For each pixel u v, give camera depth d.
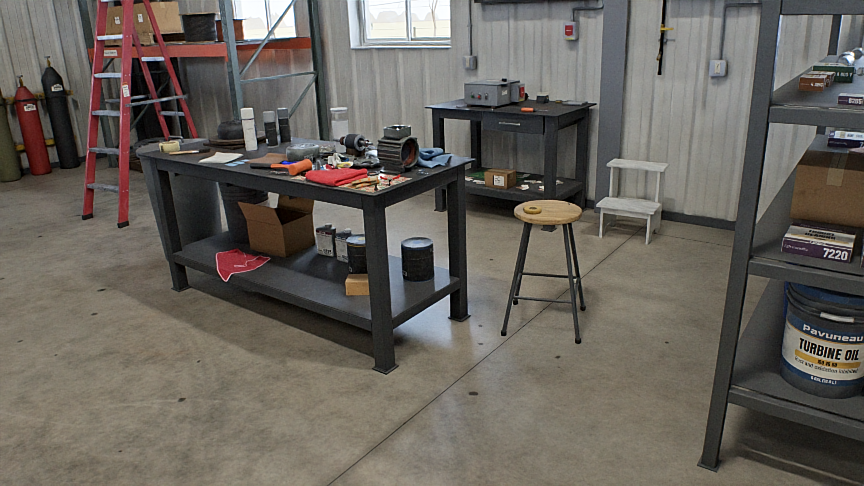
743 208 1.832
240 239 3.822
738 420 2.393
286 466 2.252
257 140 3.614
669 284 3.621
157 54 6.063
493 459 2.251
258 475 2.210
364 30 6.138
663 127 4.552
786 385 2.037
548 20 4.824
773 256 1.886
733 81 4.172
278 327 3.297
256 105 7.271
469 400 2.608
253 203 3.757
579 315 3.298
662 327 3.134
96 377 2.869
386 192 2.548
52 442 2.409
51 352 3.107
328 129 6.482
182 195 4.027
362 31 6.141
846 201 2.099
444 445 2.337
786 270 1.814
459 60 5.434
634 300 3.441
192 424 2.508
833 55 3.496
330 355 3.002
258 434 2.436
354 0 6.026
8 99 6.749
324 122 6.416
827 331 1.886
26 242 4.799
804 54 3.856
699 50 4.234
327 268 3.395
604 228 4.443
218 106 7.724
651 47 4.432
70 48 7.401
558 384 2.693
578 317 3.277
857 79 2.293
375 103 6.135
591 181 5.027
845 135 3.363
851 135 3.359
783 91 1.991
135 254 4.444
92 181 5.307
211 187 4.164
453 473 2.189
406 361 2.925
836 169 2.089
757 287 3.530
